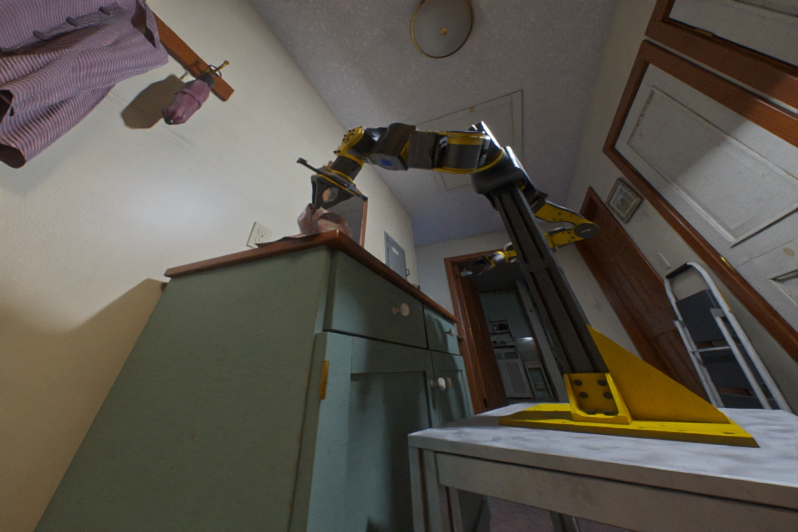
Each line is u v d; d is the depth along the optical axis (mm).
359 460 324
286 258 433
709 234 1120
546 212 787
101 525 290
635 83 1235
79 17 496
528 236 571
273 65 1187
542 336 4147
